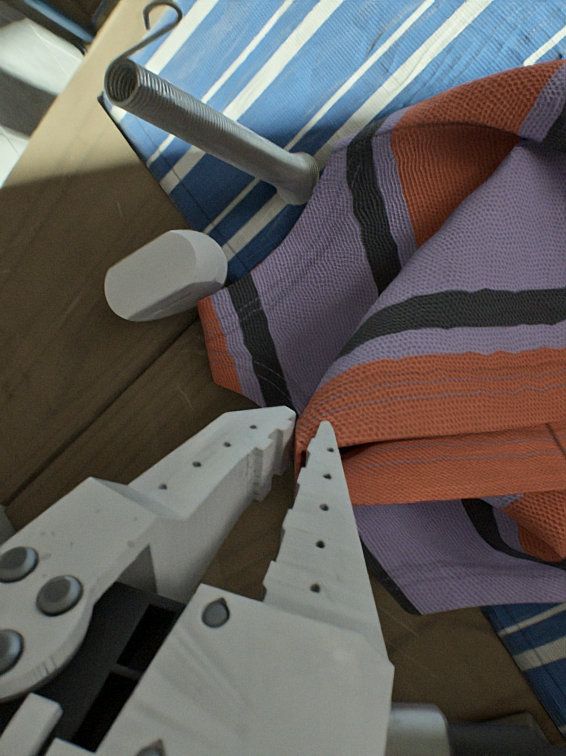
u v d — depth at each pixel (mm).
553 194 189
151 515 87
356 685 69
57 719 66
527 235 185
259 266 239
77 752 61
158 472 109
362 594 88
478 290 171
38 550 80
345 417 136
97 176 281
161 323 278
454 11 200
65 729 66
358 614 84
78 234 292
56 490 329
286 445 133
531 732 79
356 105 219
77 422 313
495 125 177
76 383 309
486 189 181
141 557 91
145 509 88
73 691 70
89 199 286
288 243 235
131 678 72
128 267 225
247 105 239
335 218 224
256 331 246
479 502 218
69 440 320
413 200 211
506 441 158
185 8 245
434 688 243
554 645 216
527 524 182
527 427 163
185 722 64
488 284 174
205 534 109
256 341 246
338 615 84
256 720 65
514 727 80
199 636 73
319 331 237
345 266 228
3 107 738
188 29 246
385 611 247
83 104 278
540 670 220
